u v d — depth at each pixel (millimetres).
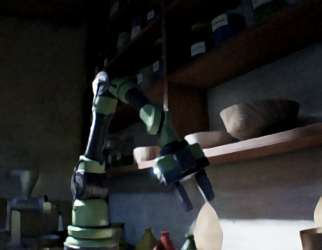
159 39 1031
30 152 1453
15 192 1360
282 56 717
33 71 1544
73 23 1707
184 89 931
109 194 1611
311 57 642
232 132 633
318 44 623
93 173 717
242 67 794
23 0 1396
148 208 1233
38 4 1460
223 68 802
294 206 645
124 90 658
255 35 617
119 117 1301
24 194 1128
